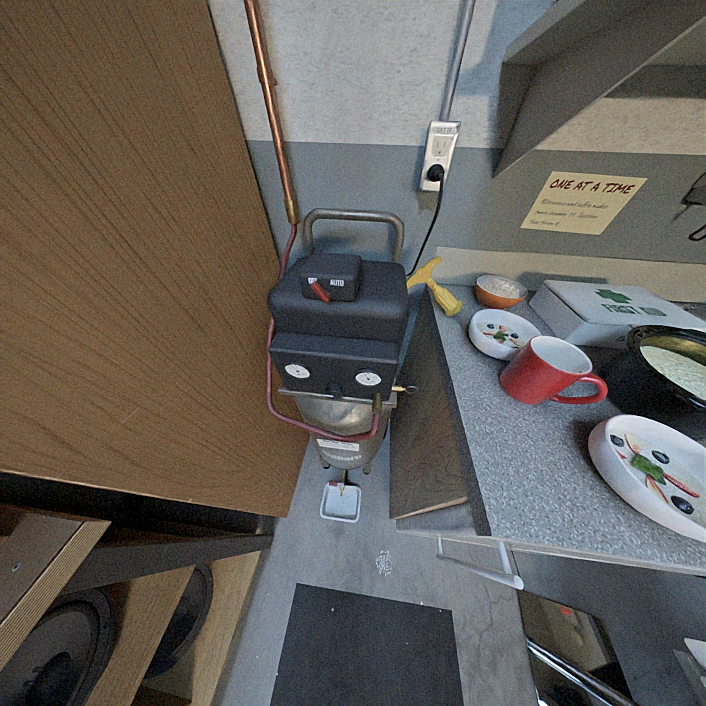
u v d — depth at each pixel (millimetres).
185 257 316
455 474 317
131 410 263
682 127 363
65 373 203
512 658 662
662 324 383
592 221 475
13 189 165
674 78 328
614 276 553
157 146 263
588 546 215
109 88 214
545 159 411
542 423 311
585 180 426
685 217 452
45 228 182
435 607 731
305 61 357
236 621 621
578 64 255
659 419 290
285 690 612
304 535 858
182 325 322
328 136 423
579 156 403
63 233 193
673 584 785
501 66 338
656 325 350
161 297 286
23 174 169
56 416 200
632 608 741
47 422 194
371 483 997
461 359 402
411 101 377
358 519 899
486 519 231
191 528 780
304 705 597
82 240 206
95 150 209
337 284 320
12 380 173
